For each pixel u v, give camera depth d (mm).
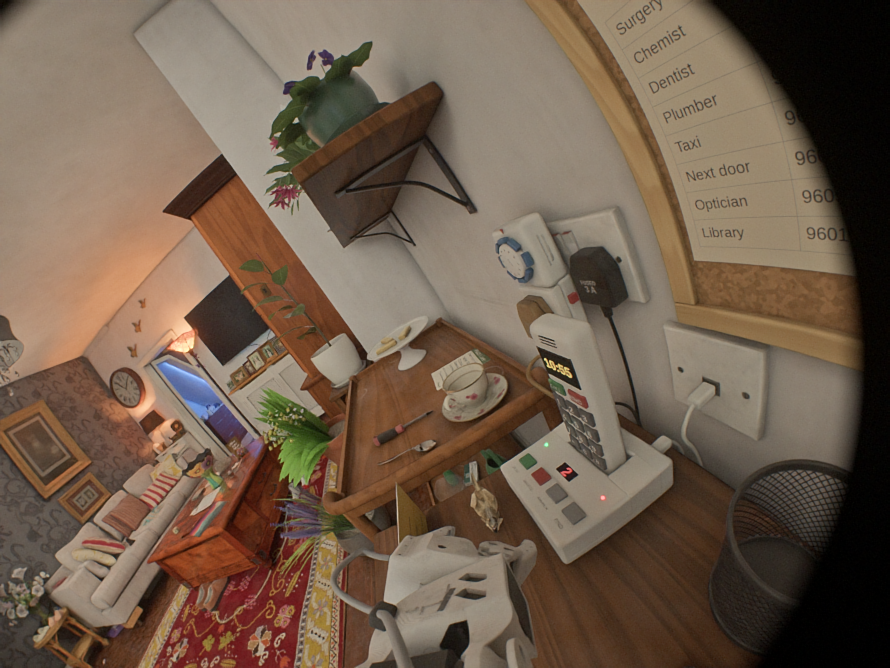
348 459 651
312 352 1563
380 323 1132
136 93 1029
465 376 561
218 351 3185
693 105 69
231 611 1323
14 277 1344
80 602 1407
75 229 1533
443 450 385
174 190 2053
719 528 123
